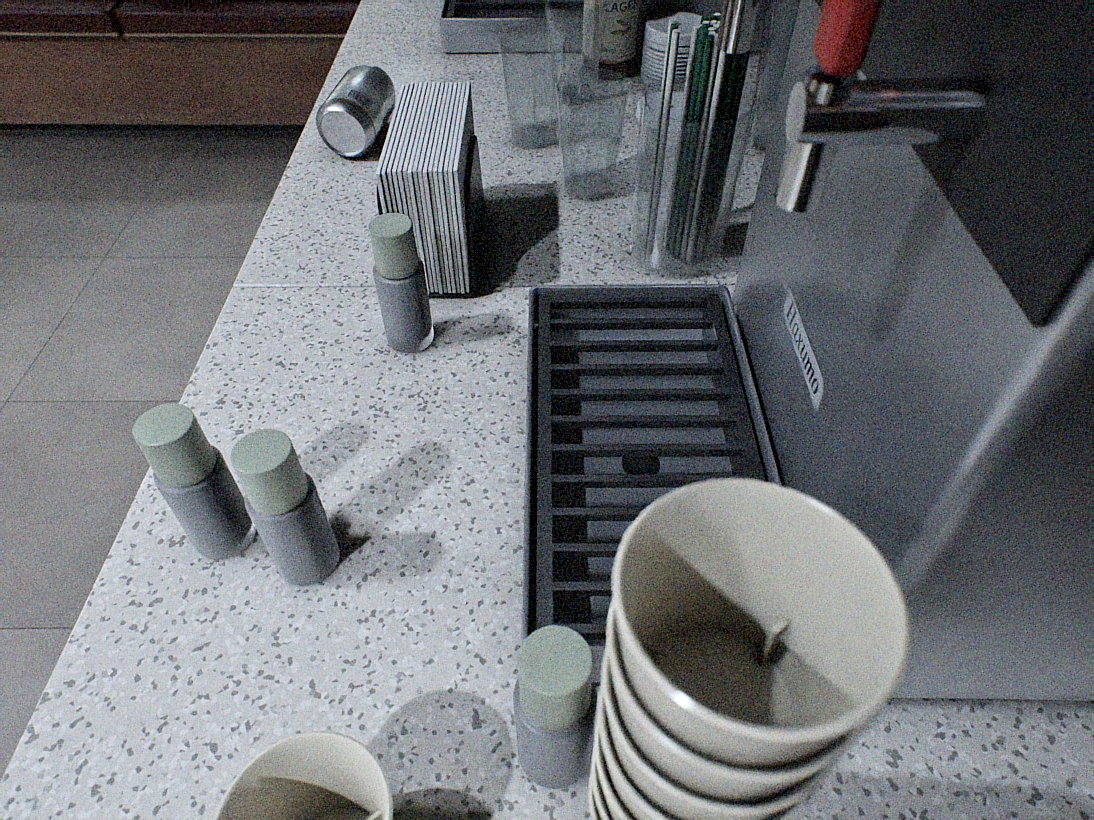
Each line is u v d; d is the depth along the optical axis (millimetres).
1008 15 249
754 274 561
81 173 2598
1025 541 305
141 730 423
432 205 613
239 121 2695
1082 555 312
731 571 246
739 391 539
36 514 1627
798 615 240
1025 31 241
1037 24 235
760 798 220
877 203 354
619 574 202
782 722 245
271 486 409
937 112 263
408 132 631
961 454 283
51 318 2073
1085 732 417
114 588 484
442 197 605
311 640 457
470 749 413
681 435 557
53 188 2532
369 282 699
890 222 340
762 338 540
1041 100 233
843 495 394
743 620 259
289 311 671
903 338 328
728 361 560
